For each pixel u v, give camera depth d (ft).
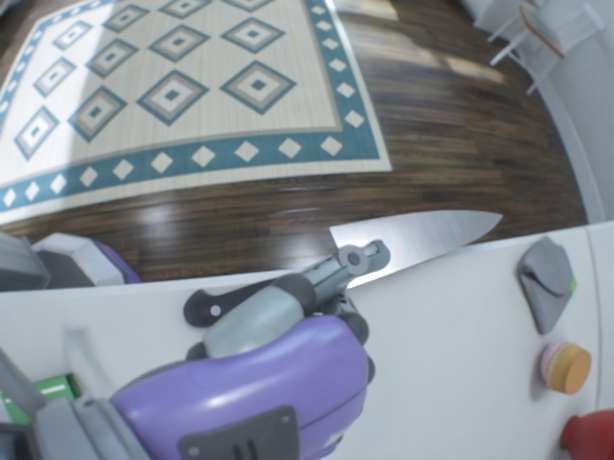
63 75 3.325
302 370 0.285
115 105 3.316
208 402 0.237
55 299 0.622
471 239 0.786
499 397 0.727
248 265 3.128
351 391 0.319
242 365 0.273
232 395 0.248
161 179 3.185
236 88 3.584
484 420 0.704
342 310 0.389
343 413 0.315
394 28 4.406
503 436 0.697
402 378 0.706
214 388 0.247
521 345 0.776
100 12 3.724
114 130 3.237
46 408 0.165
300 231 3.282
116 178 3.111
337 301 0.421
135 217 3.062
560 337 0.810
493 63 4.628
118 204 3.063
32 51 3.366
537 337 0.792
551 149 4.447
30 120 3.088
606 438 0.460
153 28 3.711
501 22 4.708
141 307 0.660
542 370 0.732
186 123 3.379
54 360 0.584
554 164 4.353
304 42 3.950
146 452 0.197
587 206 4.245
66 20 3.615
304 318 0.353
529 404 0.734
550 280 0.822
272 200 3.317
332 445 0.360
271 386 0.266
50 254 2.067
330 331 0.328
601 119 3.388
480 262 0.814
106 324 0.635
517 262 0.839
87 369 0.599
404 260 0.740
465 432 0.689
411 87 4.045
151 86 3.444
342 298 0.452
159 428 0.211
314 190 3.410
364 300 0.739
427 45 4.433
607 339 0.861
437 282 0.778
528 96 4.733
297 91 3.691
